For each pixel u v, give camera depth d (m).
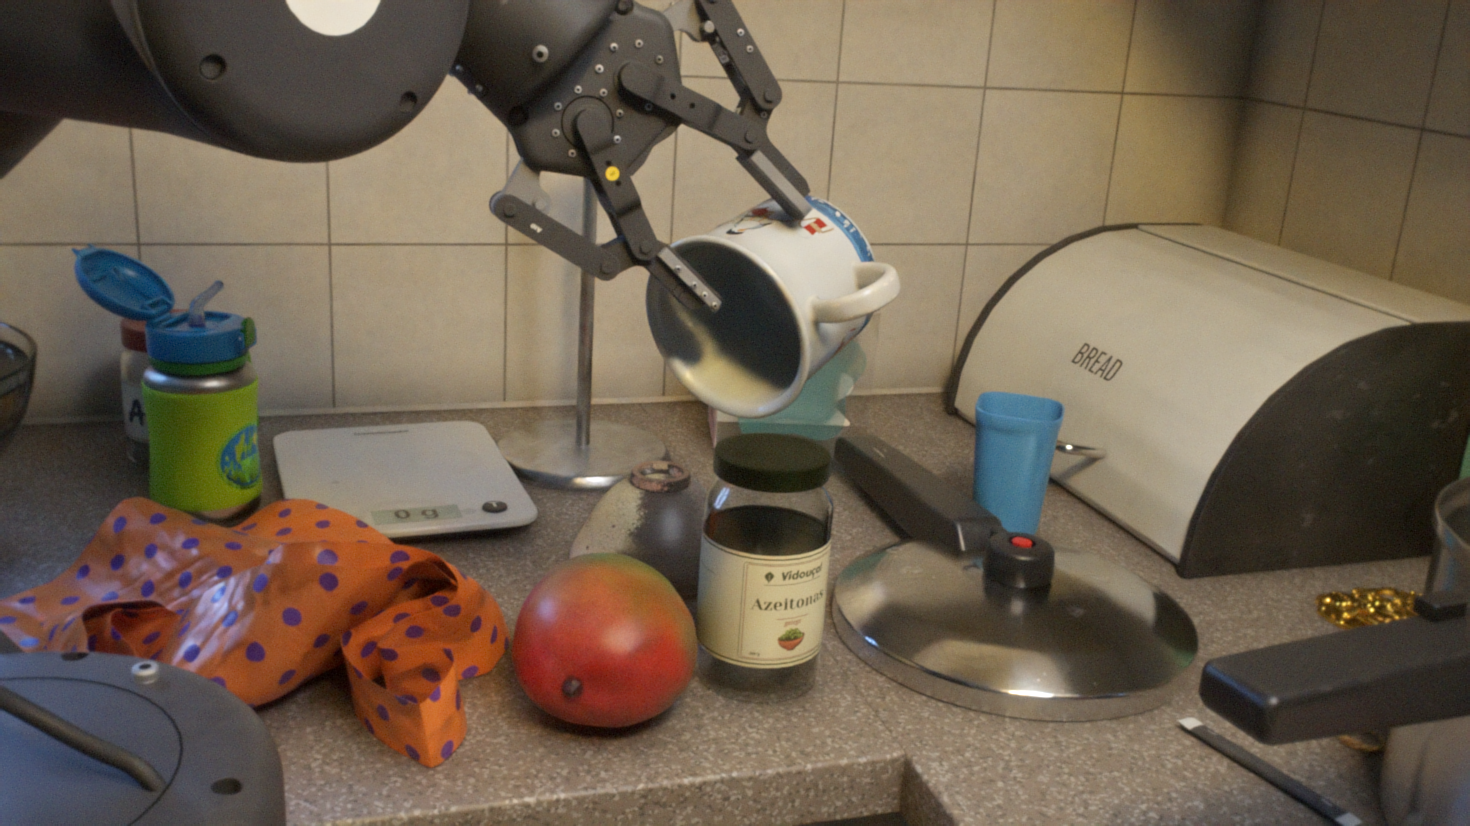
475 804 0.680
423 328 1.221
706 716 0.772
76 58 0.332
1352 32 1.251
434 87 0.385
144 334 1.036
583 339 1.109
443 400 1.247
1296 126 1.325
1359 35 1.243
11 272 1.108
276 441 1.092
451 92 1.166
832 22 1.245
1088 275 1.233
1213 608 0.947
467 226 1.205
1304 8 1.309
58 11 0.320
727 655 0.783
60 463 1.068
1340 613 0.941
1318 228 1.302
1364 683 0.536
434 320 1.222
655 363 1.297
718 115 0.589
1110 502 1.080
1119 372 1.111
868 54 1.264
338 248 1.178
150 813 0.354
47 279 1.118
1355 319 1.019
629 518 0.919
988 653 0.806
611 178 0.577
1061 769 0.743
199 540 0.853
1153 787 0.731
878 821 0.801
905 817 0.751
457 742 0.719
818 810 0.742
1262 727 0.520
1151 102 1.366
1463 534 0.738
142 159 1.111
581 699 0.715
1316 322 1.027
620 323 1.274
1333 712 0.531
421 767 0.707
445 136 1.175
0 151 0.458
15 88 0.334
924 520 0.976
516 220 0.576
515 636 0.745
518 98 0.553
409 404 1.239
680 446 1.192
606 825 0.705
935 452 1.219
